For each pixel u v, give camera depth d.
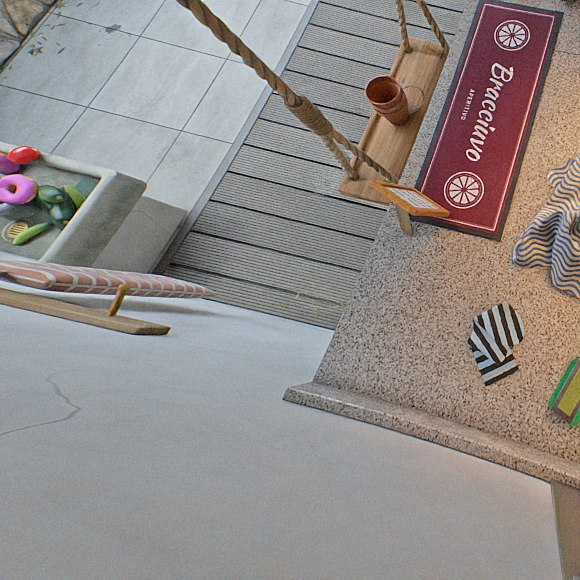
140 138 1.948
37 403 0.465
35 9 2.143
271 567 0.293
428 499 0.436
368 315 0.736
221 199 1.839
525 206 0.798
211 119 1.977
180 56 2.097
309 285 1.696
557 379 0.689
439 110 0.880
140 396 0.537
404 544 0.352
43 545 0.276
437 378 0.696
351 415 0.619
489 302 0.736
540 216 0.760
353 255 1.735
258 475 0.404
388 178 1.071
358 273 1.706
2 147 1.539
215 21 0.593
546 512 0.489
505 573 0.353
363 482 0.436
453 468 0.534
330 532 0.344
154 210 1.692
